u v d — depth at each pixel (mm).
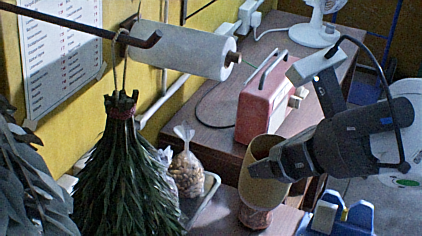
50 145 1020
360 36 2021
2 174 417
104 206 641
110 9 1080
